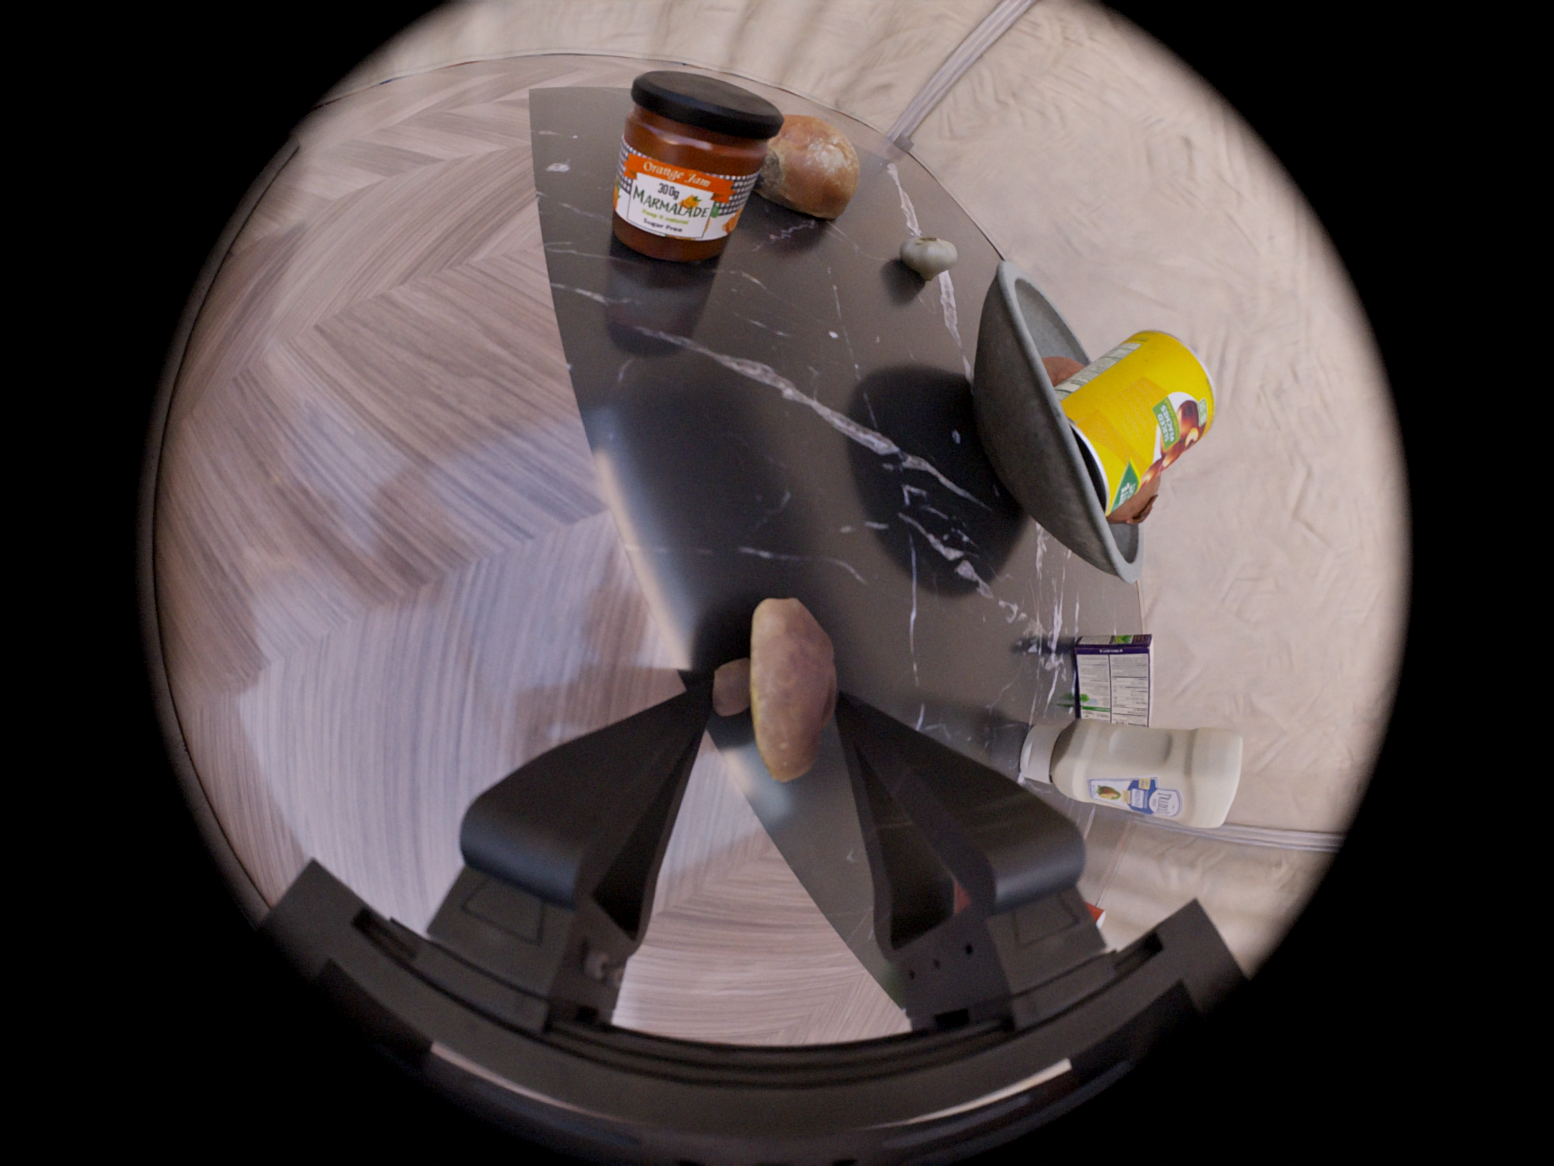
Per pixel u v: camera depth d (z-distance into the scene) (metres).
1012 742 0.181
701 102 0.057
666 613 0.110
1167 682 0.386
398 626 0.071
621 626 0.104
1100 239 0.271
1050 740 0.172
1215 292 0.163
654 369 0.120
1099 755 0.129
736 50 0.194
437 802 0.065
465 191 0.086
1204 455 0.278
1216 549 0.286
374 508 0.071
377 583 0.069
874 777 0.077
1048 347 0.214
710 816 0.103
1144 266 0.234
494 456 0.092
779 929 0.102
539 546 0.096
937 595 0.164
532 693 0.088
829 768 0.124
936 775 0.054
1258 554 0.220
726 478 0.126
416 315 0.079
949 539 0.175
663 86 0.052
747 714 0.115
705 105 0.058
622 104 0.138
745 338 0.141
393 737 0.063
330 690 0.053
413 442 0.079
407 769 0.062
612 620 0.103
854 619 0.140
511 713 0.084
